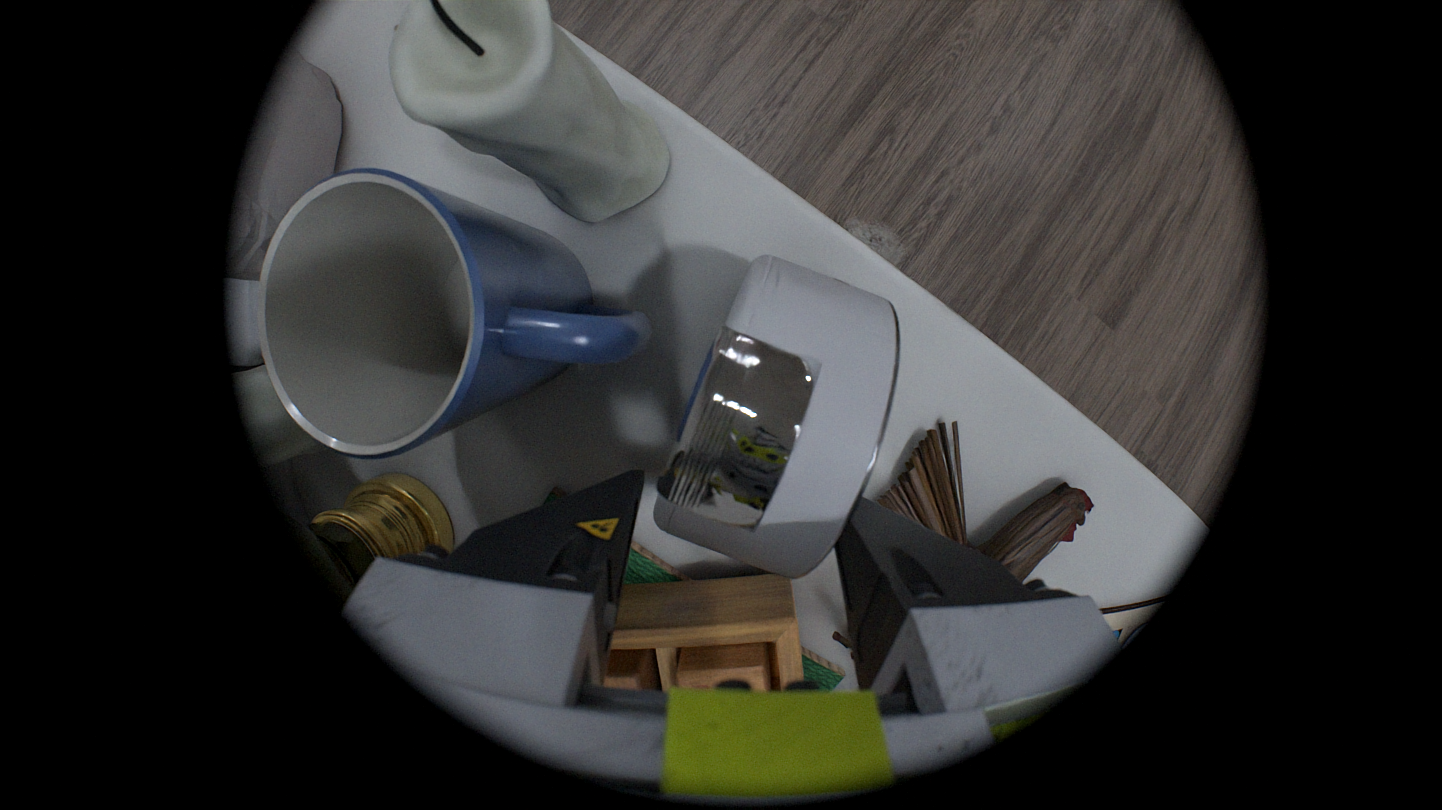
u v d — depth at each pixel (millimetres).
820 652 206
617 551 100
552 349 127
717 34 961
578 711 56
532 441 210
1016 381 208
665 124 212
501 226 145
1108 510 206
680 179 211
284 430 171
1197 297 936
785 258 210
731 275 210
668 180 211
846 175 952
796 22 960
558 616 70
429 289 195
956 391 208
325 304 141
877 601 96
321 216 125
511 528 96
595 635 80
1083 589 205
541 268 158
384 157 214
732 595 188
